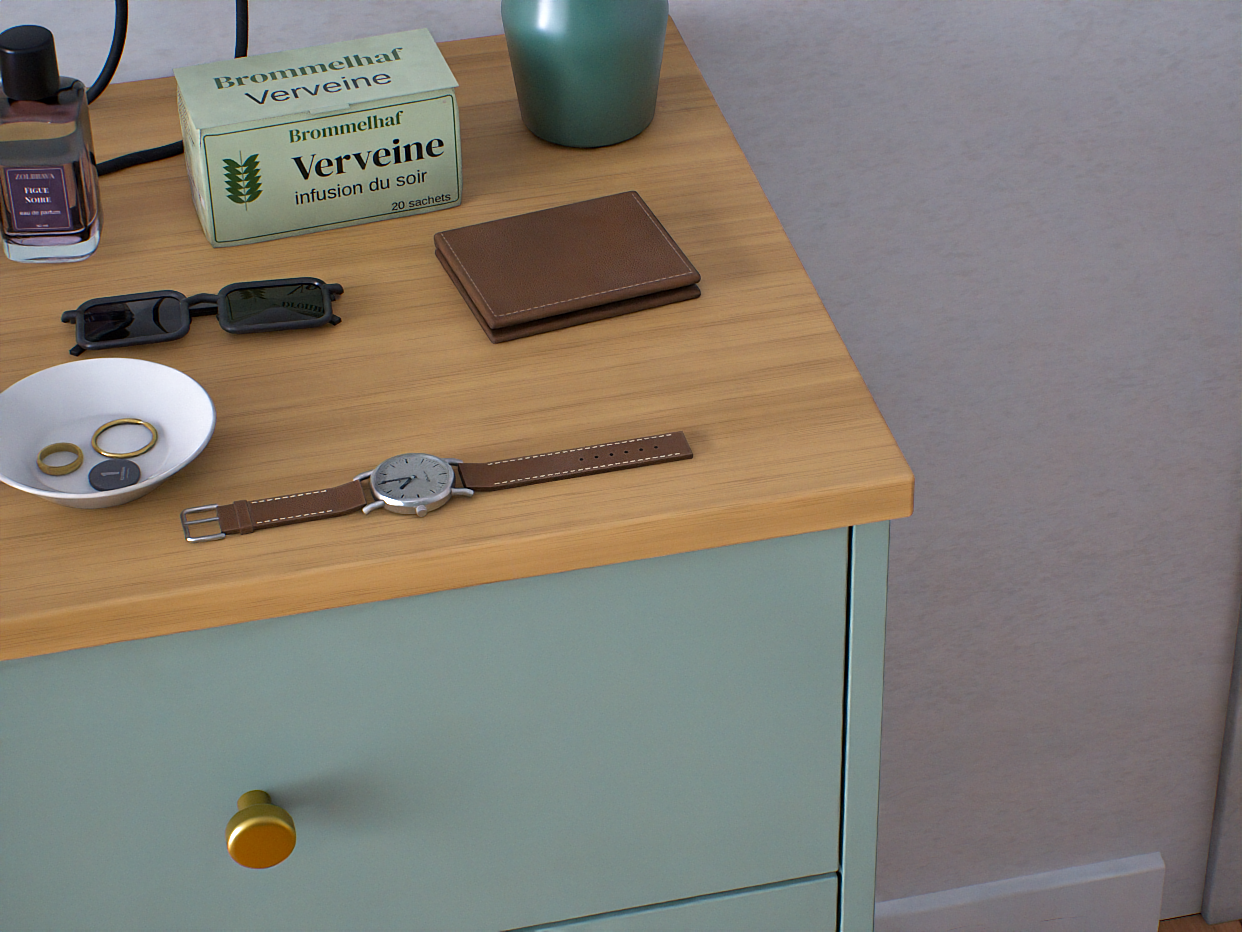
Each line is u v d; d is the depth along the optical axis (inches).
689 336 57.52
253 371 56.84
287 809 55.39
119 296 58.29
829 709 57.07
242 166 59.39
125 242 60.65
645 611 54.64
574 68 61.67
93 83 66.15
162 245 60.53
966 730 83.59
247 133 59.01
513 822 56.87
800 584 55.12
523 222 59.91
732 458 54.30
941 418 77.02
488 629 54.04
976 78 71.35
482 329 57.85
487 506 53.28
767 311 58.17
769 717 56.83
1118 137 73.27
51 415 54.98
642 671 55.45
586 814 57.19
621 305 58.04
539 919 58.50
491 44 67.10
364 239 60.57
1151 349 77.31
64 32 65.29
